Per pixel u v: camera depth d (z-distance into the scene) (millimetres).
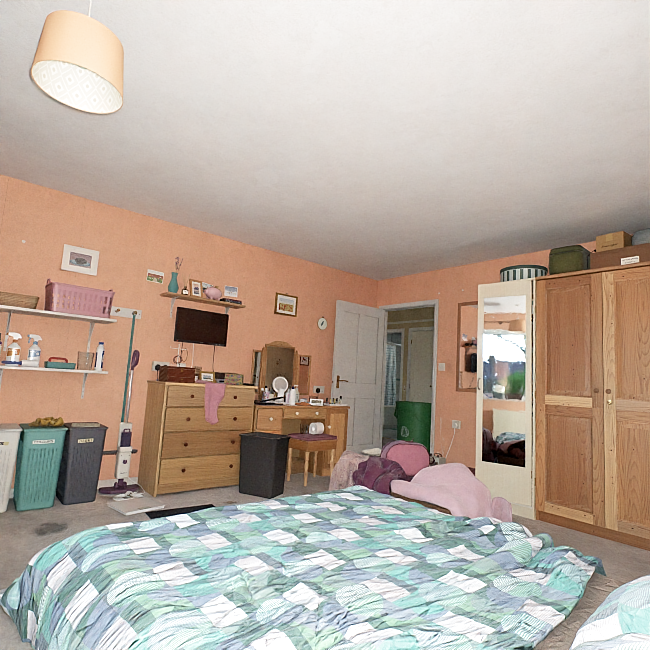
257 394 4676
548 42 1755
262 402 4233
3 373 3266
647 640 753
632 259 3298
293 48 1869
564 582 1363
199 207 3735
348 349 5384
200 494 3659
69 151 2892
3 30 1867
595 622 1050
